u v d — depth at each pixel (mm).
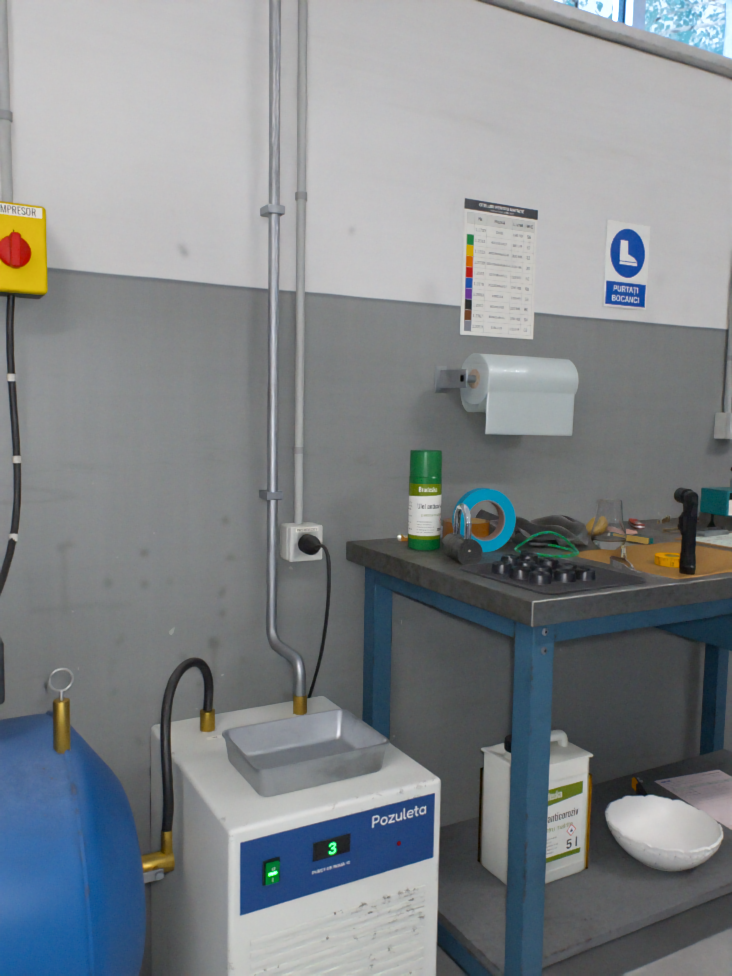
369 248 1724
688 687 2346
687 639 2325
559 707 2110
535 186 1918
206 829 1210
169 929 1406
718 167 2206
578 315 2019
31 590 1462
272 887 1159
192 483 1586
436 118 1773
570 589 1304
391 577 1653
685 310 2197
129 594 1547
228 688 1662
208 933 1216
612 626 1363
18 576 1450
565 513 2059
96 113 1441
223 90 1545
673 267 2161
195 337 1562
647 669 2256
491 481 1937
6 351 1381
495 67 1834
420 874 1286
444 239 1811
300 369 1651
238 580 1651
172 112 1504
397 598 1839
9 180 1367
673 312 2176
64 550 1483
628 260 2077
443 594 1441
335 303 1698
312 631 1743
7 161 1363
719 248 2238
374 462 1778
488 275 1874
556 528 1754
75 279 1449
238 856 1131
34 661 1476
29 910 970
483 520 1767
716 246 2232
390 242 1747
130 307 1499
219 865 1163
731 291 2265
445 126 1786
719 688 2287
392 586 1651
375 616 1721
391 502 1808
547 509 2029
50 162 1413
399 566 1567
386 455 1791
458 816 1982
